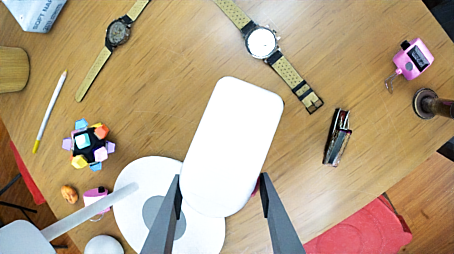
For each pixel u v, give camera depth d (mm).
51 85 447
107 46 390
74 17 407
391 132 305
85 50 410
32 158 500
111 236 465
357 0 288
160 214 172
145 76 386
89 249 404
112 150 411
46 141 475
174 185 199
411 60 248
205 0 342
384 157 313
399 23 278
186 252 399
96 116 425
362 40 297
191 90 370
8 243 153
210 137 190
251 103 189
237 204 189
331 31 306
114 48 384
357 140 320
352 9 293
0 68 394
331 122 326
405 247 1012
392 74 285
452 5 637
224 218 382
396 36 282
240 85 190
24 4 362
